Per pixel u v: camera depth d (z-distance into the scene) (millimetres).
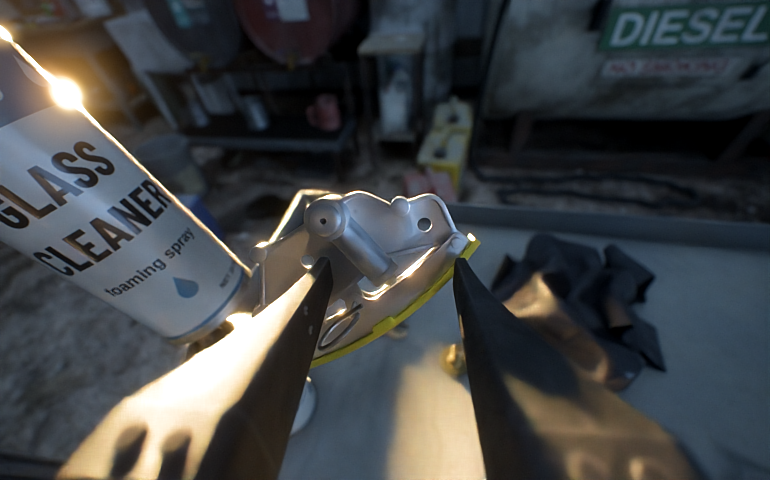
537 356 62
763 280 389
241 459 53
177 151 1779
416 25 1780
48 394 1198
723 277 397
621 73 1366
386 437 308
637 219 427
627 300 320
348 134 1915
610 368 276
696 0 1164
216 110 2834
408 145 2266
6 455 570
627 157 1755
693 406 302
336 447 306
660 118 1641
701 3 1153
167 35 1845
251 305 421
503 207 463
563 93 1509
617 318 294
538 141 2141
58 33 2344
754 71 1260
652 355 324
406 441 304
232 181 2145
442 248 110
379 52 1576
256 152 2405
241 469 53
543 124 2298
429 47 1875
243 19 1673
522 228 485
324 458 300
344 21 1770
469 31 2406
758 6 1124
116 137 2855
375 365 359
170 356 1263
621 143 2029
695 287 390
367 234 114
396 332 378
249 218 1836
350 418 323
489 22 1619
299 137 1811
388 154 2204
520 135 1783
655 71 1333
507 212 468
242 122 2047
